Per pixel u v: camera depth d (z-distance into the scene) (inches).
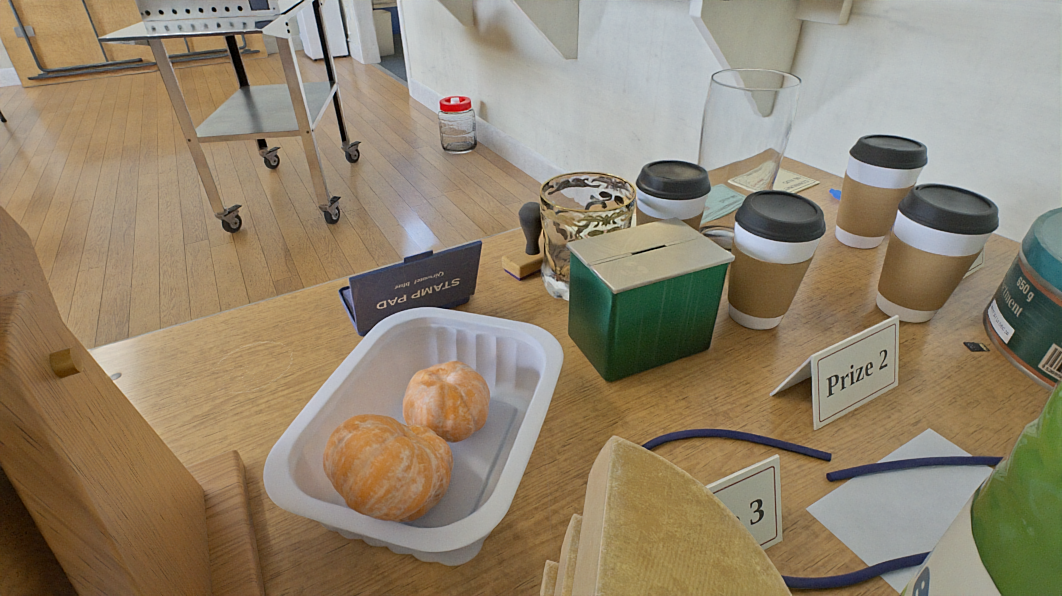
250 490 13.97
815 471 13.94
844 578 11.50
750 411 15.65
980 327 18.40
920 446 14.47
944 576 6.21
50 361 7.43
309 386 17.01
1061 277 15.26
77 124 134.24
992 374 16.58
